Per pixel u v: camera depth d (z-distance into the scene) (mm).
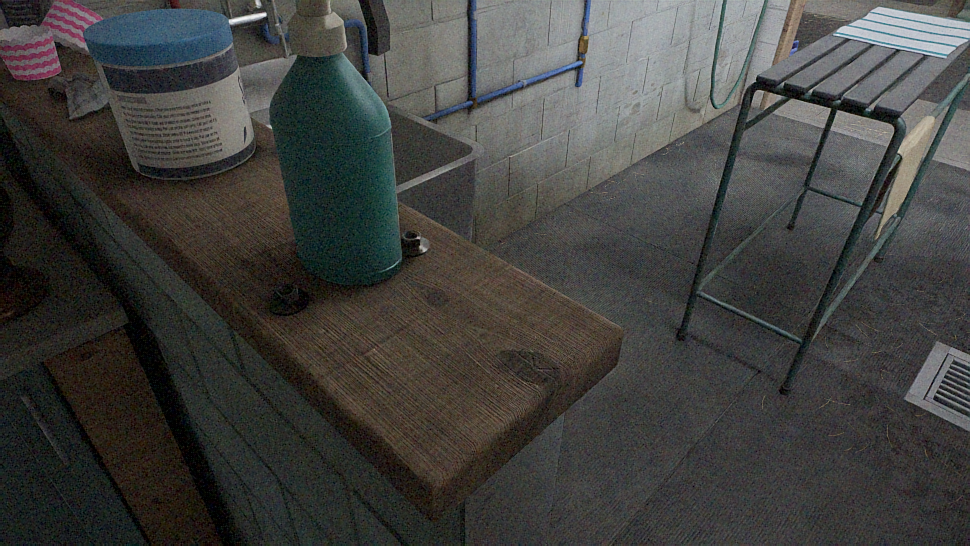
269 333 435
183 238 528
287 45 1641
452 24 2021
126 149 626
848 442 1884
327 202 431
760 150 3532
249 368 693
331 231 446
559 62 2519
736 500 1719
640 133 3290
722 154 3484
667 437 1890
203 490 1584
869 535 1640
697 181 3222
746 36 3733
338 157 409
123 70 543
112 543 1205
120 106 570
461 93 2189
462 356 417
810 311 2385
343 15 1721
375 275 471
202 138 593
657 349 2202
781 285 2513
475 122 2314
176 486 1265
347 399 386
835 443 1880
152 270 839
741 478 1776
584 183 3090
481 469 367
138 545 1255
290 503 855
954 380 2110
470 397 388
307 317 448
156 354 1148
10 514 1035
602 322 447
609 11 2616
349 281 472
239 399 800
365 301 463
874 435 1907
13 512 1037
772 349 2210
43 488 1058
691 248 2721
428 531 502
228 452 1044
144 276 900
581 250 2697
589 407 1982
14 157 1308
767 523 1664
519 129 2520
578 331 439
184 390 1095
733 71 3818
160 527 1282
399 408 380
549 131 2679
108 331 970
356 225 441
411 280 485
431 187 1396
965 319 2356
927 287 2515
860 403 2010
